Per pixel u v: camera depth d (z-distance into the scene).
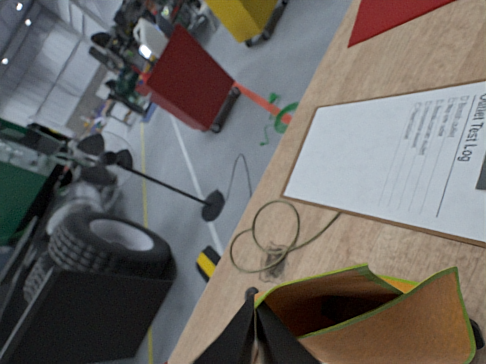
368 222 0.320
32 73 26.765
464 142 0.280
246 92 2.523
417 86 0.351
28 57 26.254
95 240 1.653
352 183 0.357
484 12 0.329
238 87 2.720
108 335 1.412
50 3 24.476
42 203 4.362
